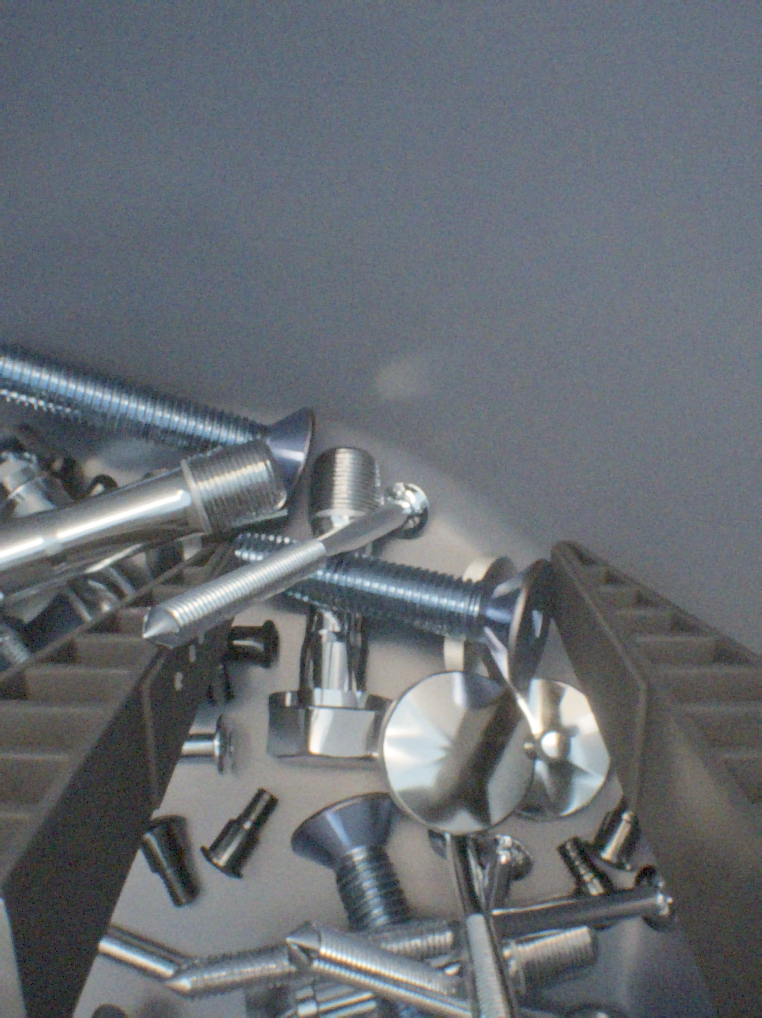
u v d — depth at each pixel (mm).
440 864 182
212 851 175
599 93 107
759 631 143
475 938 125
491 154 123
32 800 94
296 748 165
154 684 113
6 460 177
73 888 86
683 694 114
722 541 144
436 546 201
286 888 181
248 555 176
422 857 183
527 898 181
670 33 95
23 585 156
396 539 201
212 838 183
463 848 163
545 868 182
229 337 182
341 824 164
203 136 137
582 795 180
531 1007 149
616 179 115
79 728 103
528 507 187
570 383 152
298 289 166
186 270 165
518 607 147
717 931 85
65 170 143
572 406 156
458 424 182
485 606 156
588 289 133
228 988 131
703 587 153
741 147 100
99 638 124
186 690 131
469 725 161
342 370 184
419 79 118
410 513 195
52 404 172
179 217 153
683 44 96
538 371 155
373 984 115
